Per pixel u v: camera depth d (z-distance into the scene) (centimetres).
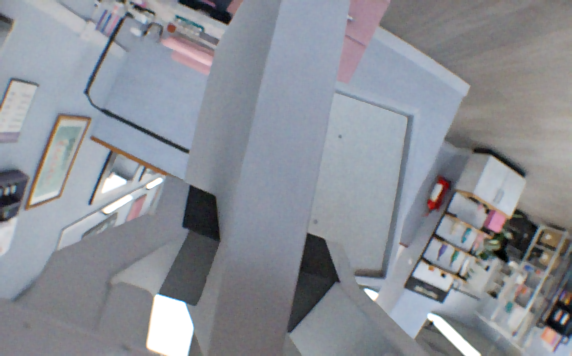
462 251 368.7
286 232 6.0
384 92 229.4
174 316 341.6
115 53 181.3
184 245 6.0
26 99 122.2
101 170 260.2
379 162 17.3
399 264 431.7
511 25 144.3
